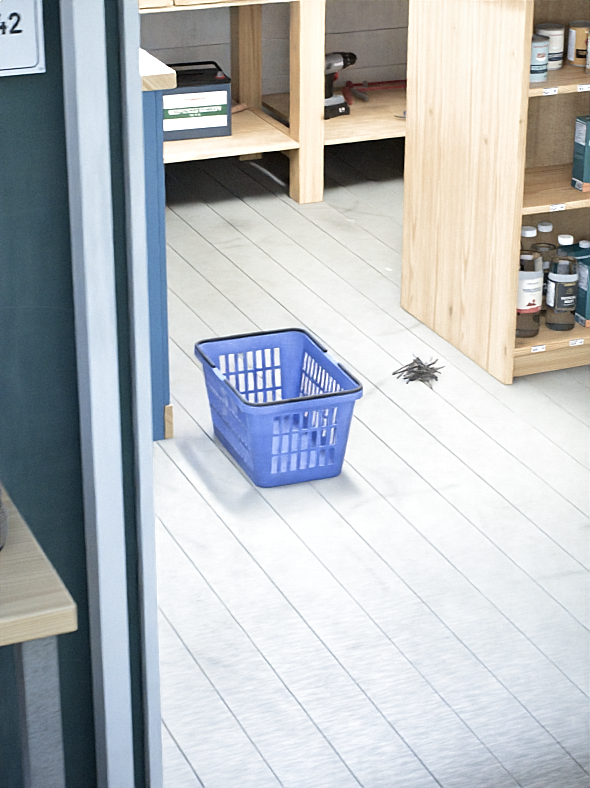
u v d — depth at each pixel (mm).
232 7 6661
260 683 3587
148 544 2694
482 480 4404
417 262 5309
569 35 4830
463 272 5048
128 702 2714
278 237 6039
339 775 3311
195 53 6711
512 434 4643
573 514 4244
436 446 4577
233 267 5774
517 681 3596
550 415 4750
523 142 4661
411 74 5155
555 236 5186
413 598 3890
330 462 4482
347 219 6212
